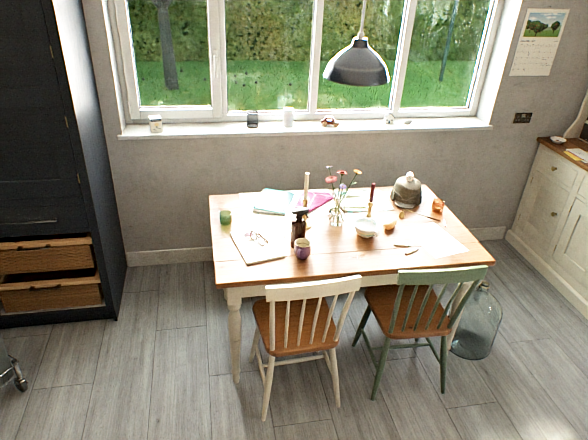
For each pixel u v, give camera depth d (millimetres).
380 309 2508
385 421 2451
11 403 2448
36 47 2096
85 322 2960
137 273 3395
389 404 2541
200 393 2547
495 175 3663
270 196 2850
